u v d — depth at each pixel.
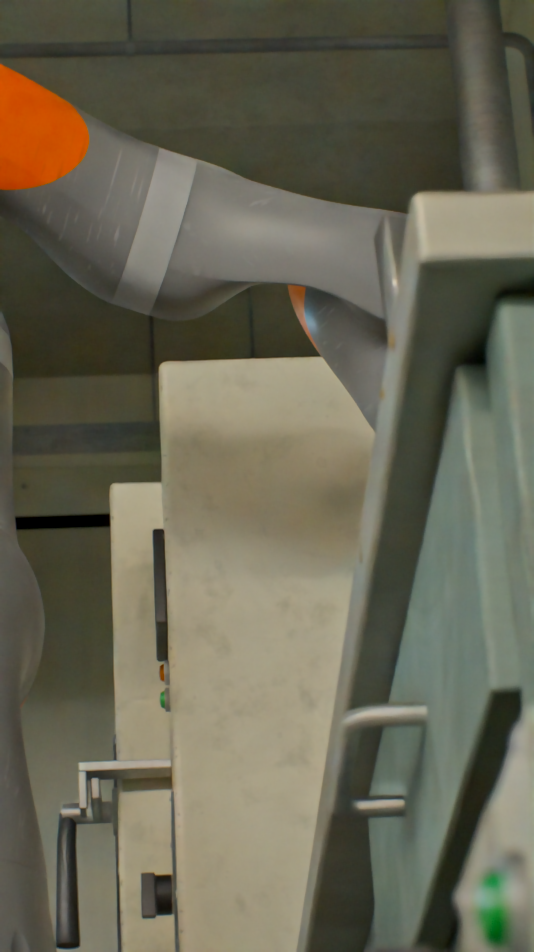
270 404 2.338
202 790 2.158
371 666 1.150
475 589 0.847
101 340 6.122
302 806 2.155
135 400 6.259
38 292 5.894
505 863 0.454
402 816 1.119
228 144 5.368
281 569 2.259
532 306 0.838
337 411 2.337
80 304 5.956
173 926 2.312
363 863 1.432
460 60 3.178
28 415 6.228
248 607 2.241
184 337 6.131
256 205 1.946
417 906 1.072
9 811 1.663
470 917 0.539
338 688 1.231
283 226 1.934
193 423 2.326
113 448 5.150
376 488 0.992
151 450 5.151
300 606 2.243
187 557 2.261
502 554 0.843
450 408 0.900
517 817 0.468
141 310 1.989
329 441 2.322
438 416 0.923
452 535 0.906
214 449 2.314
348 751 1.036
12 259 5.751
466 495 0.862
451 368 0.889
